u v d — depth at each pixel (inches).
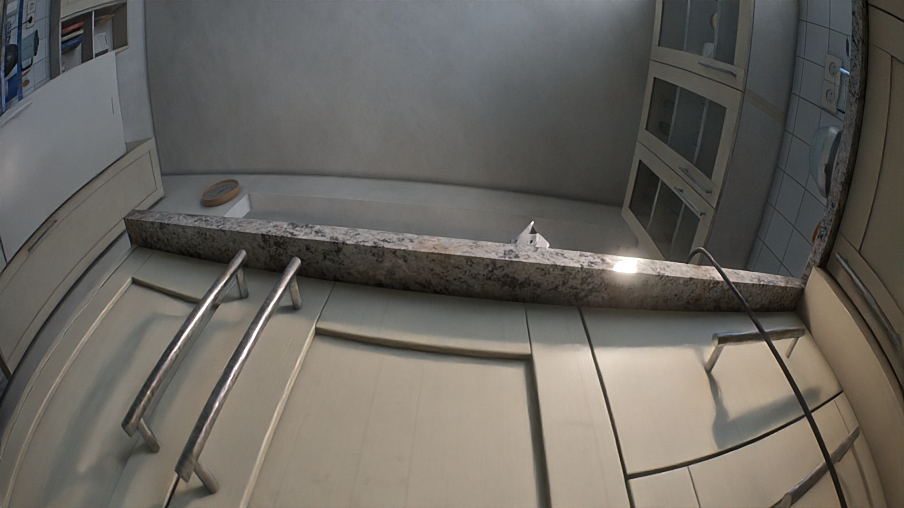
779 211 30.87
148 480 5.40
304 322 11.74
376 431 9.04
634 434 8.74
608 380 10.51
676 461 7.75
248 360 9.91
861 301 7.46
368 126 78.66
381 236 13.69
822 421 6.69
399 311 12.74
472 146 79.55
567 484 7.69
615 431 8.98
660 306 13.59
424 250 13.10
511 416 9.77
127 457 5.69
